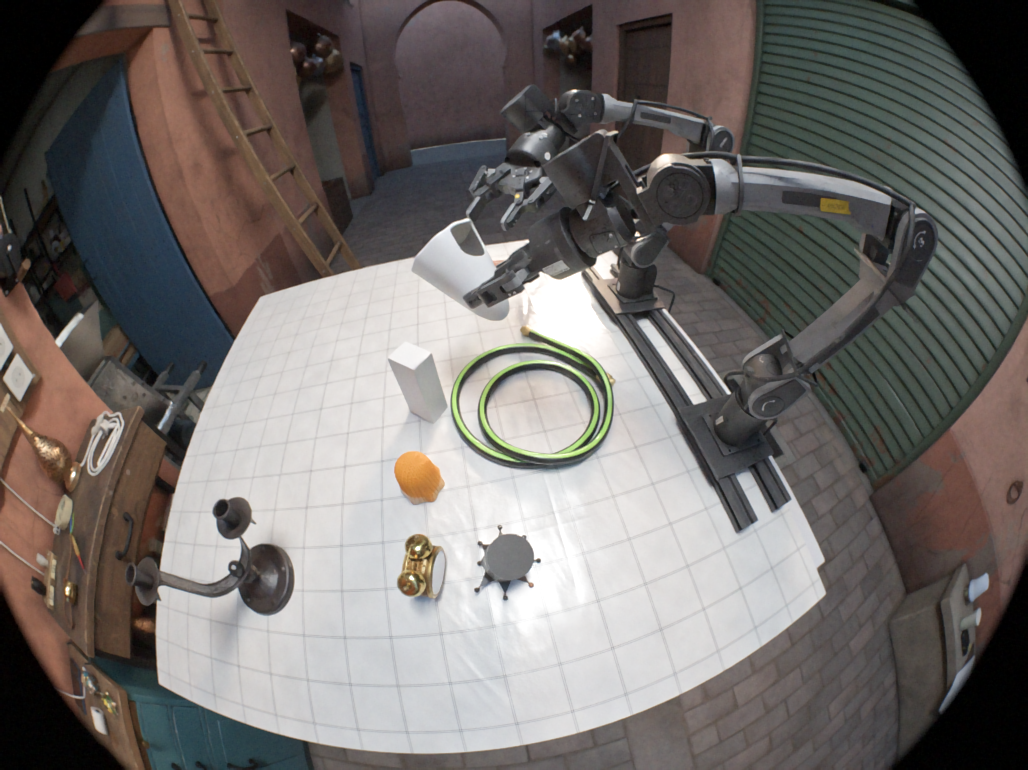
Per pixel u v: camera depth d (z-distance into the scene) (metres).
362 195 4.143
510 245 0.982
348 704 0.242
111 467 0.325
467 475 0.477
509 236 2.698
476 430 0.532
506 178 0.443
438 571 0.340
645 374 0.598
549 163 0.263
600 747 0.540
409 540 0.330
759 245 1.646
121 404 0.689
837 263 1.094
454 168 4.866
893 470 0.813
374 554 0.393
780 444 1.219
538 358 0.638
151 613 0.400
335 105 3.047
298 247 1.983
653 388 0.573
